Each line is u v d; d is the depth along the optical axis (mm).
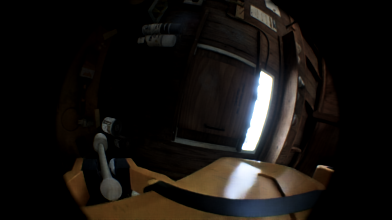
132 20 154
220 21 325
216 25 337
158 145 516
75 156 109
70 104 86
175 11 281
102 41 107
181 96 426
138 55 340
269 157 504
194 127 483
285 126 417
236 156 569
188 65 387
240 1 225
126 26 152
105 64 173
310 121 681
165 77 422
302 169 612
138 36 242
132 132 485
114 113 317
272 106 494
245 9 267
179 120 469
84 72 99
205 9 286
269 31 326
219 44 382
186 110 458
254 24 318
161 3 191
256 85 427
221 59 420
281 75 417
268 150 533
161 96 447
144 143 508
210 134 529
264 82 526
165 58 391
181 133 517
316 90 558
